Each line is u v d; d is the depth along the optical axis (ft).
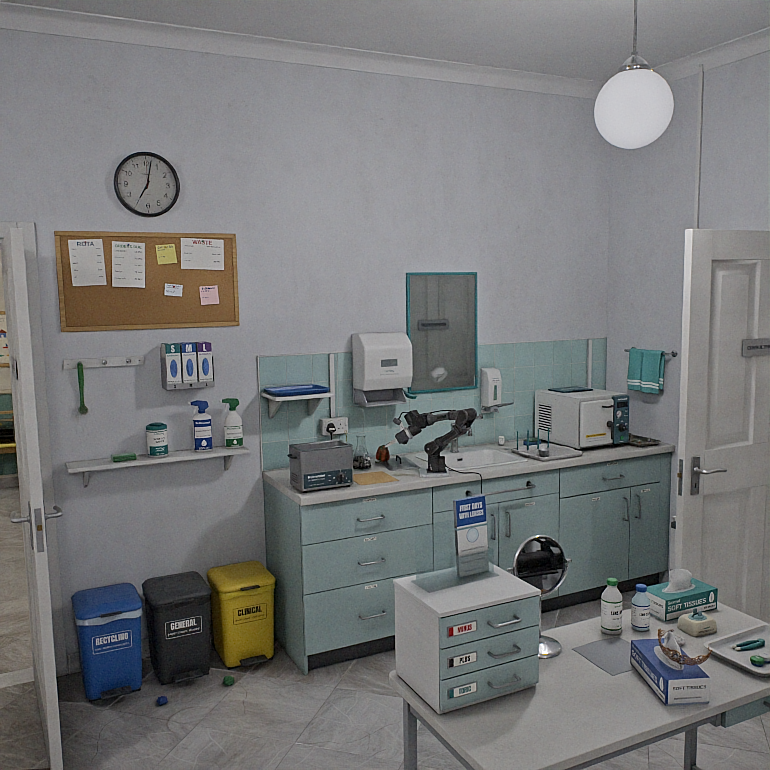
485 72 14.271
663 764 9.637
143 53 11.738
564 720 6.203
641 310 15.434
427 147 14.038
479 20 11.683
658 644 6.987
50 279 11.499
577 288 15.907
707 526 11.212
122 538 12.367
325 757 9.901
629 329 15.768
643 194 15.170
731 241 10.754
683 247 14.376
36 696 11.530
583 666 7.078
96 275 11.738
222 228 12.549
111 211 11.775
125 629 11.380
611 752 5.898
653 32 12.376
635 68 9.139
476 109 14.406
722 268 10.790
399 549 12.468
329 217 13.345
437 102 14.031
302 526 11.669
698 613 7.730
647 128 9.072
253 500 13.278
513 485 13.349
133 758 9.949
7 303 10.889
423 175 14.063
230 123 12.427
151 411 12.357
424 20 11.643
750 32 12.457
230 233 12.615
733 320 10.952
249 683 11.805
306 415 13.512
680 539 11.012
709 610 8.238
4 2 10.620
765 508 11.633
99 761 9.898
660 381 14.853
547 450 13.790
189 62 12.048
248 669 12.241
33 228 11.279
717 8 11.346
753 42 12.670
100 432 12.045
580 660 7.193
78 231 11.552
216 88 12.272
